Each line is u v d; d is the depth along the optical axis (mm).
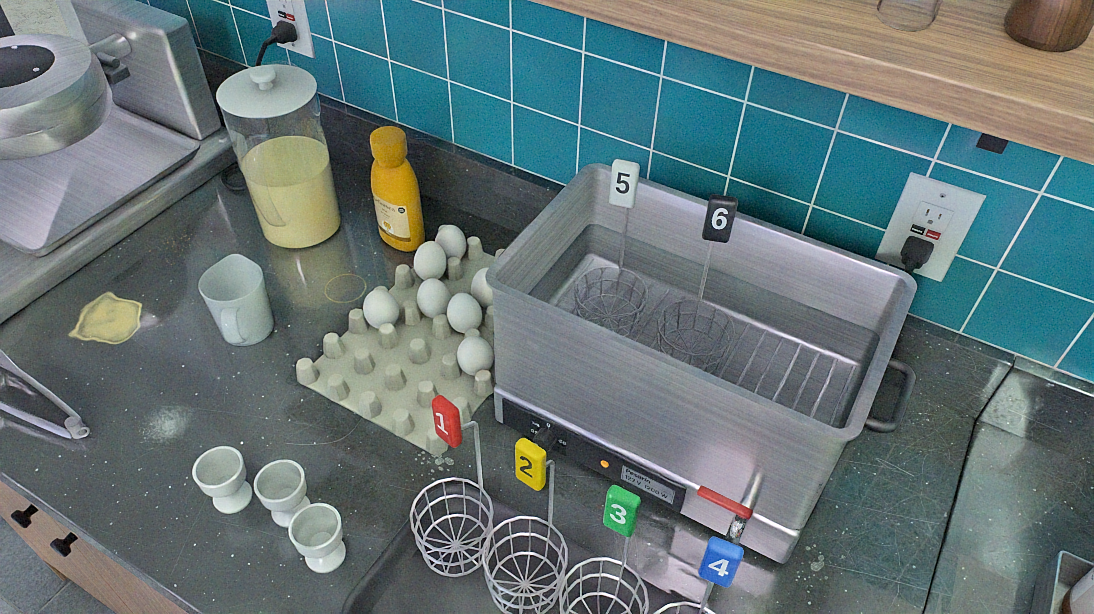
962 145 786
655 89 926
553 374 811
